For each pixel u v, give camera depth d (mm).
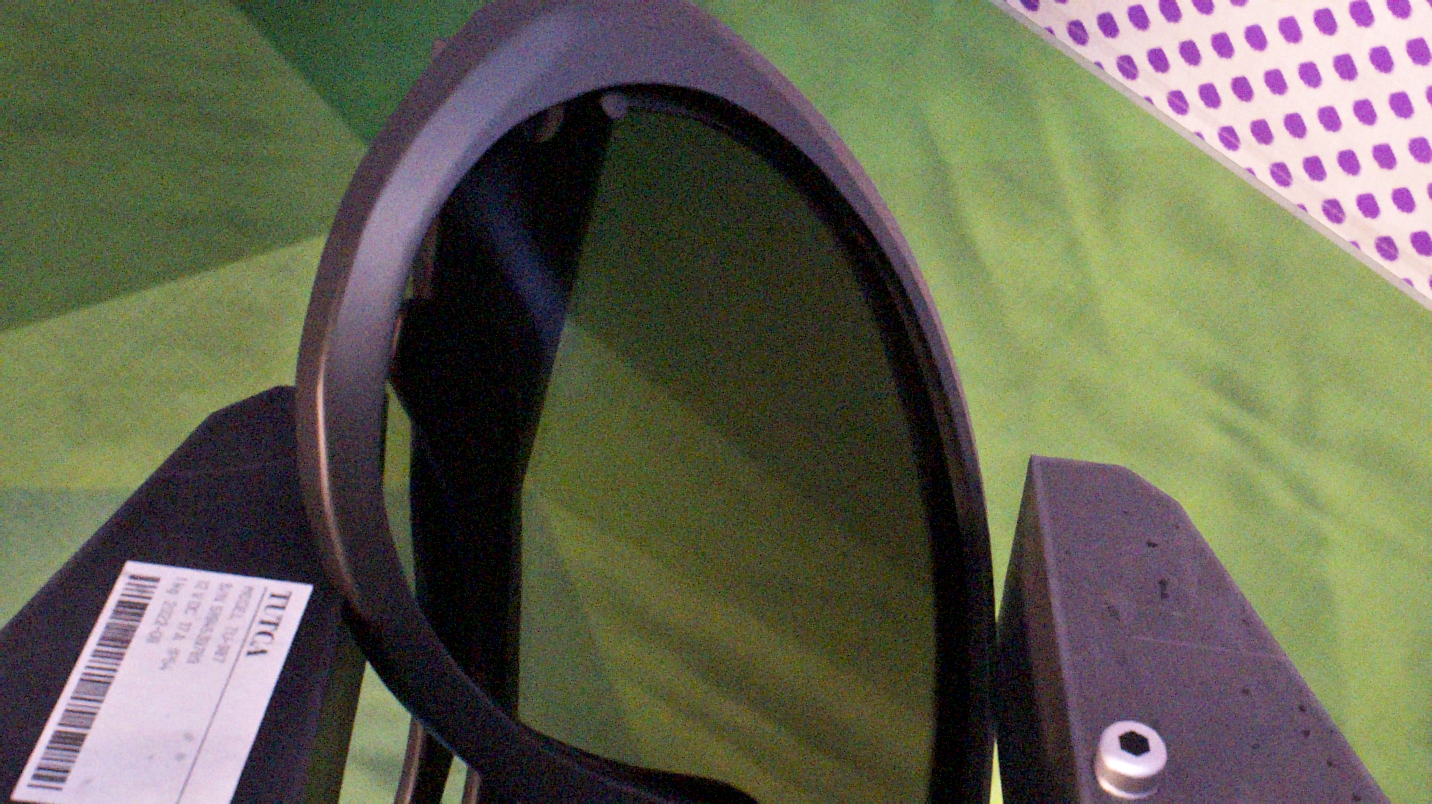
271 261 656
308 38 709
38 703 183
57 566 585
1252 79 735
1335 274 736
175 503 205
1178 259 726
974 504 240
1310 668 643
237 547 202
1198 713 214
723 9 753
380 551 199
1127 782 202
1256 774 209
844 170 233
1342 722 634
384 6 724
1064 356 693
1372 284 737
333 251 203
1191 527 236
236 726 185
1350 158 728
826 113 734
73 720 182
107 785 178
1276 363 708
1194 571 230
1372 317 728
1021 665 233
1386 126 713
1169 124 762
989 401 677
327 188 675
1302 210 750
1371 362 716
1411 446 699
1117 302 710
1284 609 653
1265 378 704
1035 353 691
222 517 205
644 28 222
